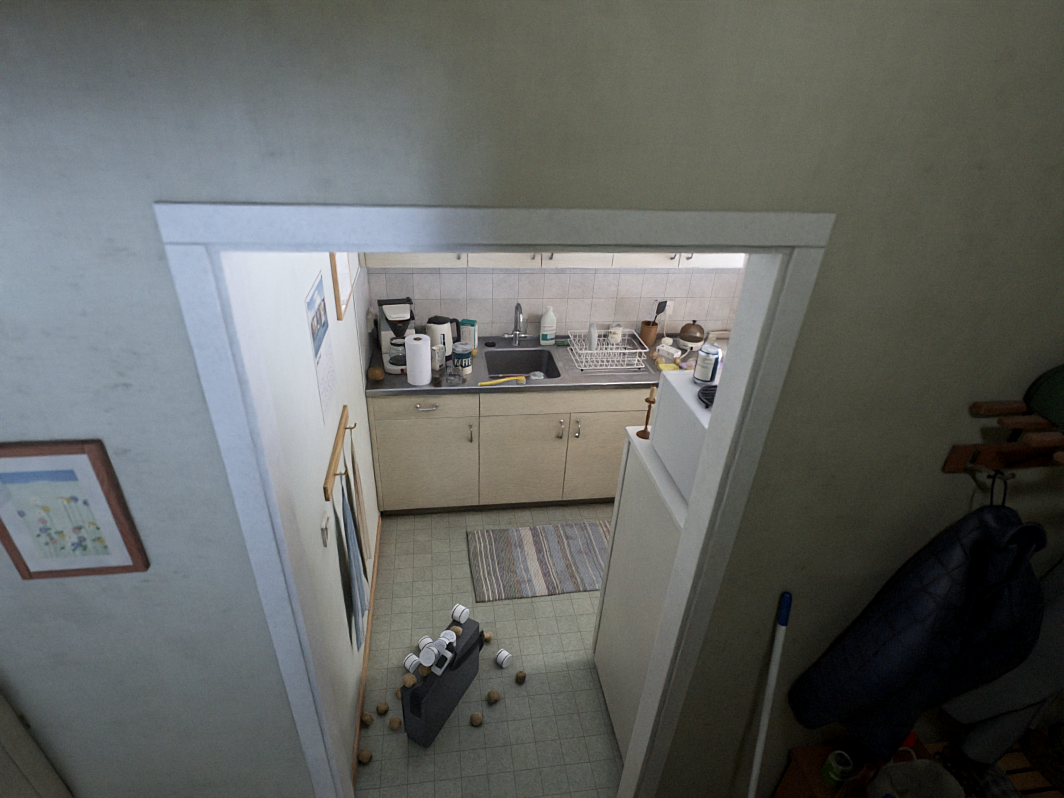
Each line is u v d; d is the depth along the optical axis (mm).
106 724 1360
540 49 779
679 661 1529
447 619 2784
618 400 3133
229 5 710
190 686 1332
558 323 3476
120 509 1037
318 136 796
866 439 1229
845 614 1544
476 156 837
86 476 997
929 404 1203
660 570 1738
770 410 1137
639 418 3215
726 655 1565
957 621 1324
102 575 1133
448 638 2248
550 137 837
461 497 3328
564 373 3123
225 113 767
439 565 3086
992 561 1213
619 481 2106
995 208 994
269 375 1261
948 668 1362
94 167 778
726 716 1727
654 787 1868
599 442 3262
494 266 2938
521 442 3187
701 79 826
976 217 997
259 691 1375
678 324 3593
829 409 1172
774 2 789
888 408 1193
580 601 2913
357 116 790
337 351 2138
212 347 916
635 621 1985
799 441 1205
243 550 1149
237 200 823
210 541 1127
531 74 793
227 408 974
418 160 829
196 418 988
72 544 1065
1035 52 870
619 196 895
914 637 1246
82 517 1038
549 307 3340
